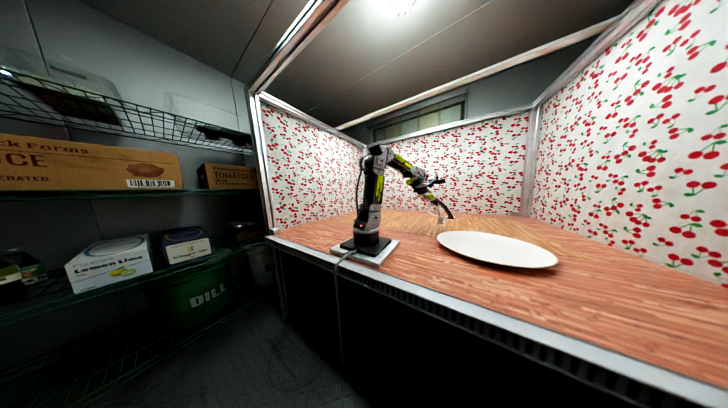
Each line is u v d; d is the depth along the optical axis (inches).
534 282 11.40
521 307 9.11
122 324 25.91
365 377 21.22
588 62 20.49
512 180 36.41
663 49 13.58
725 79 10.46
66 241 22.84
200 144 33.94
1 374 19.72
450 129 42.21
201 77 34.53
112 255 17.86
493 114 35.82
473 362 22.60
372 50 32.86
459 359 23.06
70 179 16.39
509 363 22.33
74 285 16.01
